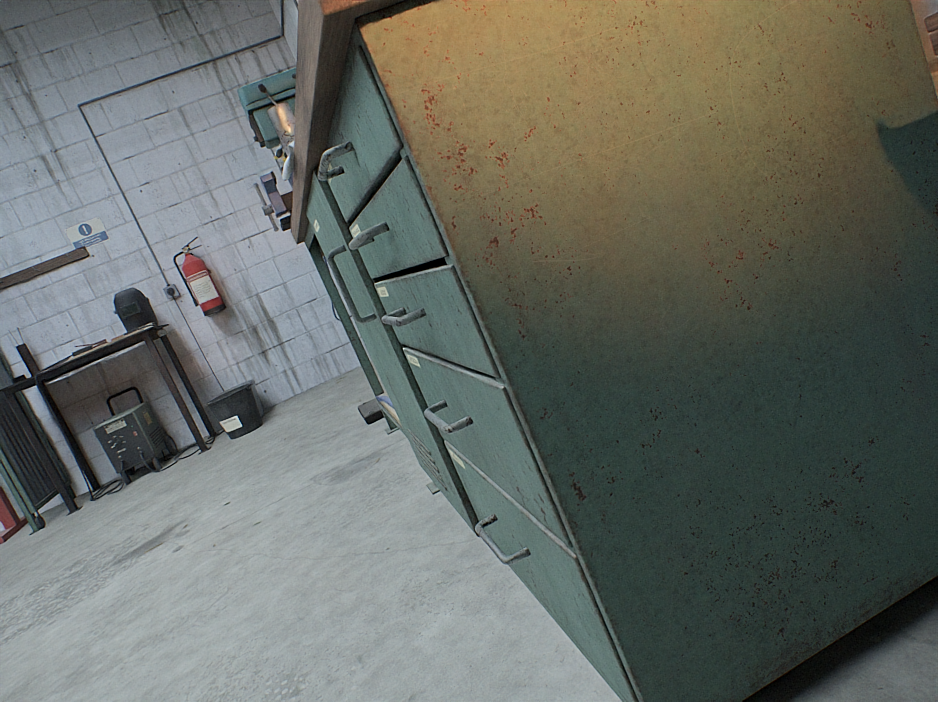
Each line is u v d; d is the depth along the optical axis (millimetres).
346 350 5070
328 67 686
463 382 825
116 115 4594
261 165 4842
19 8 4419
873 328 739
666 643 699
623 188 656
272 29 4806
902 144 733
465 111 613
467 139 615
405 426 1756
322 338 5022
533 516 786
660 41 656
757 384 707
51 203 4530
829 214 716
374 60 591
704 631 710
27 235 4507
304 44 686
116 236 4639
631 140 655
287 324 4953
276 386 4960
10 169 4461
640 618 690
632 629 688
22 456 4134
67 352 4608
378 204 835
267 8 4789
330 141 992
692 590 703
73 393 4633
